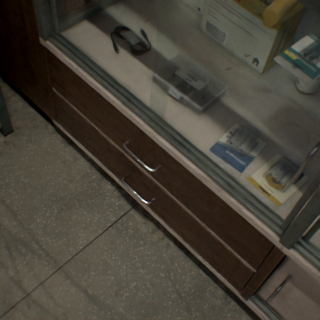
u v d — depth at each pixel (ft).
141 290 4.028
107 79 3.452
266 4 3.370
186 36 3.859
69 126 4.380
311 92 3.583
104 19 3.883
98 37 3.755
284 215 2.990
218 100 3.494
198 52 3.765
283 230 2.851
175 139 3.226
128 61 3.636
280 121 3.433
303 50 2.701
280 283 3.360
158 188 3.734
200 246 3.791
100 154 4.221
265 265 3.176
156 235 4.329
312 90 3.564
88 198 4.481
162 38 3.819
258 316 3.997
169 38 3.827
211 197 3.190
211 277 4.151
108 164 4.220
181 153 3.182
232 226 3.210
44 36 3.631
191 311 3.967
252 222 2.976
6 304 3.864
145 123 3.307
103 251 4.195
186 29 3.908
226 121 3.386
